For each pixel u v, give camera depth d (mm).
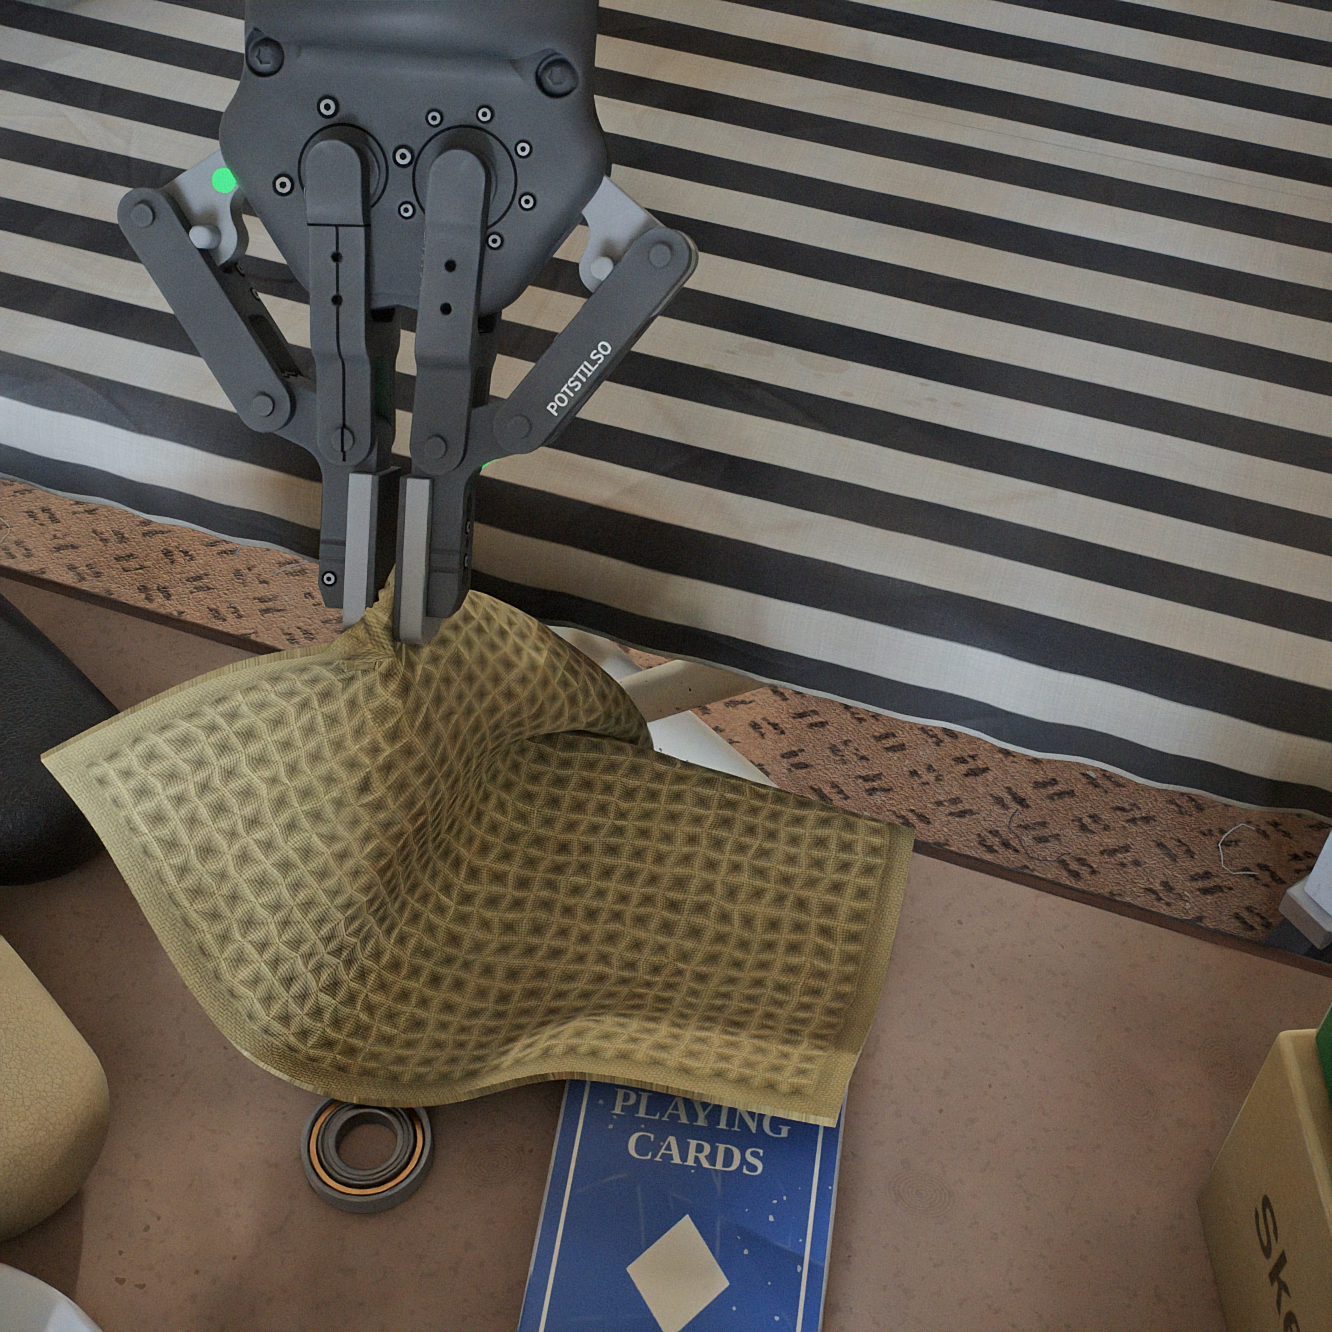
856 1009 525
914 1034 529
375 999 527
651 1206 480
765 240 624
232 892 496
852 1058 502
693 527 555
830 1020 520
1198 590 544
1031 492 565
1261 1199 453
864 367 593
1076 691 534
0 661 552
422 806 507
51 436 588
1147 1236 498
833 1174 485
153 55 675
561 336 454
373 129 452
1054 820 1429
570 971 536
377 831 499
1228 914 1386
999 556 550
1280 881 1402
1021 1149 511
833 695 564
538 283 611
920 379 590
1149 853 1414
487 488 564
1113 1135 513
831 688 561
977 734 560
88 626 607
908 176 642
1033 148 650
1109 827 1426
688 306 607
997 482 567
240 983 501
